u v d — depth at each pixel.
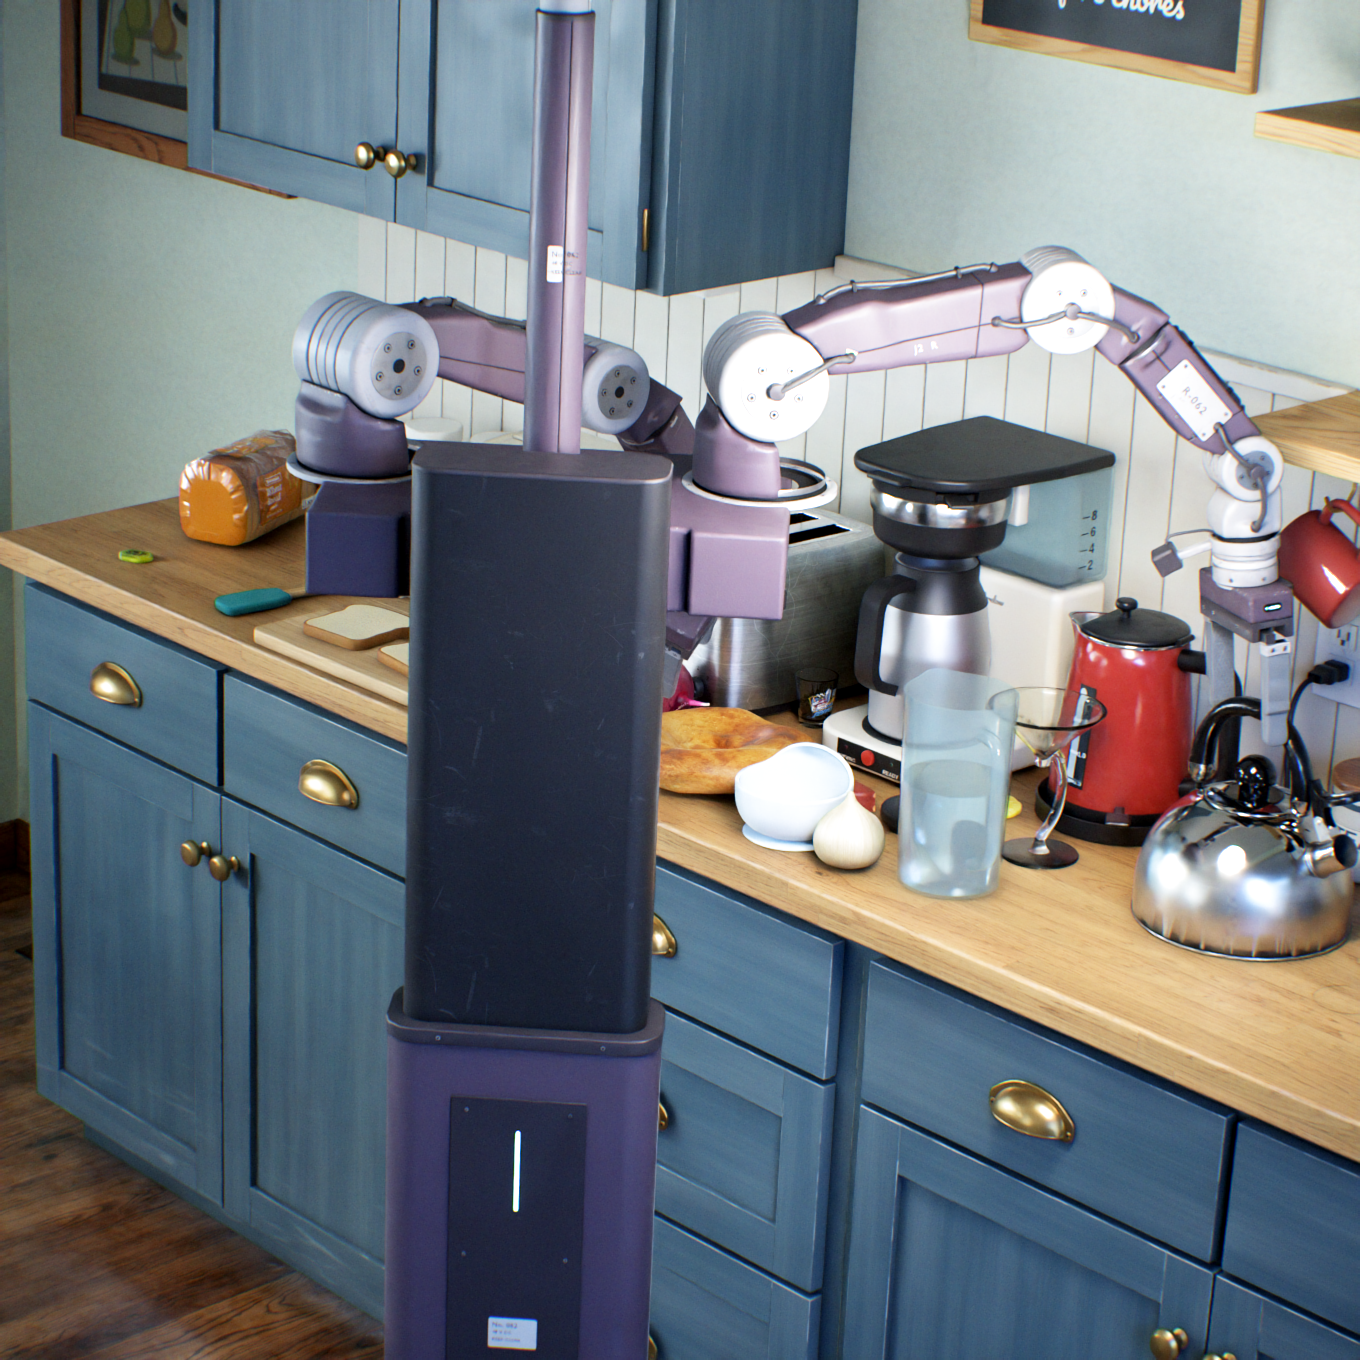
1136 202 3.795
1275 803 3.409
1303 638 3.739
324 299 3.234
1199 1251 3.249
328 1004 4.219
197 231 5.074
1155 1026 3.224
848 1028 3.570
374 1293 4.262
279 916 4.256
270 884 4.256
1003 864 3.584
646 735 3.090
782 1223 3.677
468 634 3.062
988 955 3.363
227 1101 4.414
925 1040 3.461
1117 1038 3.238
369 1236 4.258
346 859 4.116
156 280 5.175
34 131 5.334
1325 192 3.609
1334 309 3.631
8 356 5.515
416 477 3.027
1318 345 3.656
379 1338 4.398
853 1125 3.595
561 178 3.024
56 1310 4.423
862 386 4.142
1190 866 3.383
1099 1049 3.319
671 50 3.845
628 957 3.159
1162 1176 3.265
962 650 3.754
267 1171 4.395
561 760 3.097
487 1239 3.244
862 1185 3.573
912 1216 3.539
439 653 3.070
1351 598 3.437
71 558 4.418
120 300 5.255
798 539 4.015
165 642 4.322
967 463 3.725
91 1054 4.650
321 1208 4.322
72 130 5.219
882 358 3.199
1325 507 3.453
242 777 4.239
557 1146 3.207
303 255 4.900
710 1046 3.703
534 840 3.124
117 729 4.422
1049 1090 3.350
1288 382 3.668
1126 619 3.649
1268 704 3.343
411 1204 3.239
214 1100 4.436
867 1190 3.569
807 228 4.074
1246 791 3.420
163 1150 4.552
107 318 5.290
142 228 5.175
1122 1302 3.347
